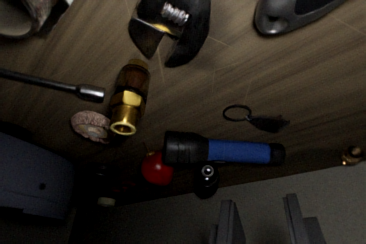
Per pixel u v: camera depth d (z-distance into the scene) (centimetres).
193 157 28.9
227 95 23.9
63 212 36.4
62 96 26.1
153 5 14.4
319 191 39.1
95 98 23.4
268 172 42.7
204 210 55.0
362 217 33.7
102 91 23.4
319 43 17.6
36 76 22.0
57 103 27.4
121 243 72.9
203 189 39.6
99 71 22.1
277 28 14.3
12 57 21.1
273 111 25.8
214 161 30.3
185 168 44.1
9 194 29.1
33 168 32.0
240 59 19.6
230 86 22.6
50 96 26.2
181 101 25.3
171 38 18.2
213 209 53.3
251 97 23.9
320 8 12.3
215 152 29.7
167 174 34.8
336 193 37.1
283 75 20.9
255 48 18.5
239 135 31.2
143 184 55.7
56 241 98.5
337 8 15.1
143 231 67.7
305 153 34.7
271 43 18.0
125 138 34.4
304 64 19.6
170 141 28.5
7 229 89.2
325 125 27.6
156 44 17.0
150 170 34.0
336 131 28.6
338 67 19.5
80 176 53.3
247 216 46.7
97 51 19.9
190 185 53.8
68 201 37.6
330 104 24.0
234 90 23.1
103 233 83.1
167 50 19.3
